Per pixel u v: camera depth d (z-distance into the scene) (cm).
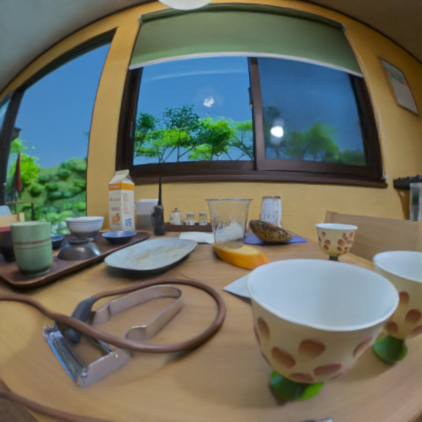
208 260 32.5
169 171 88.3
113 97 81.5
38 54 80.0
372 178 76.7
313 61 72.1
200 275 25.3
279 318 5.0
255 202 80.2
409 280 5.4
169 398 6.6
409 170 71.7
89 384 6.2
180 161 89.1
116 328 12.3
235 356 10.2
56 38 74.3
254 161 85.2
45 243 19.0
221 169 86.6
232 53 75.2
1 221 45.8
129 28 77.6
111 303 14.2
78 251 27.6
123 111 83.7
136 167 89.4
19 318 9.1
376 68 67.7
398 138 71.1
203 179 79.2
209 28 75.2
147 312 15.3
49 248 19.9
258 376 8.3
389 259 9.6
